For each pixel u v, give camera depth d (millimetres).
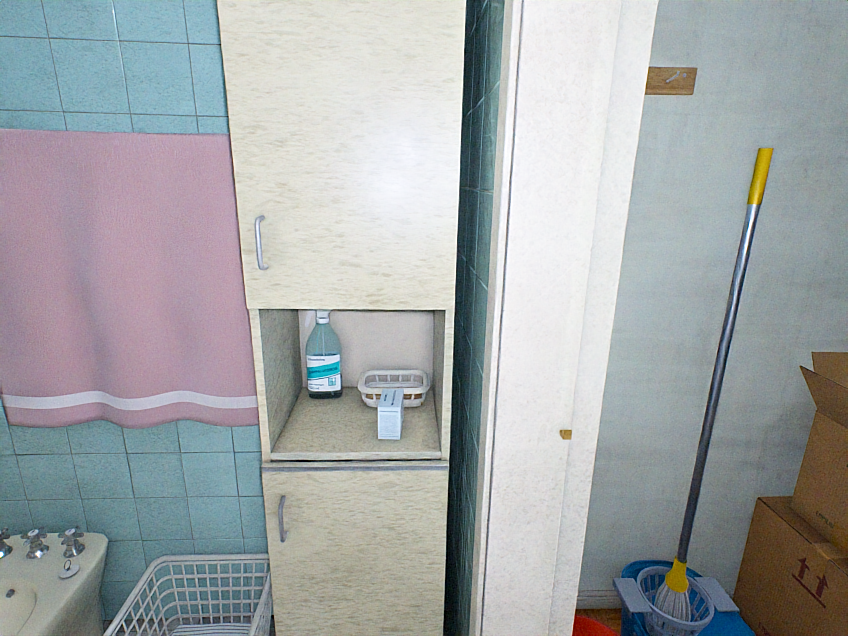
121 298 1127
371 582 1083
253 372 1214
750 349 1360
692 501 1236
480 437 812
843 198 1248
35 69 1085
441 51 782
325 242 862
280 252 864
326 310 1193
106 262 1101
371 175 832
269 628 1508
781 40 1136
